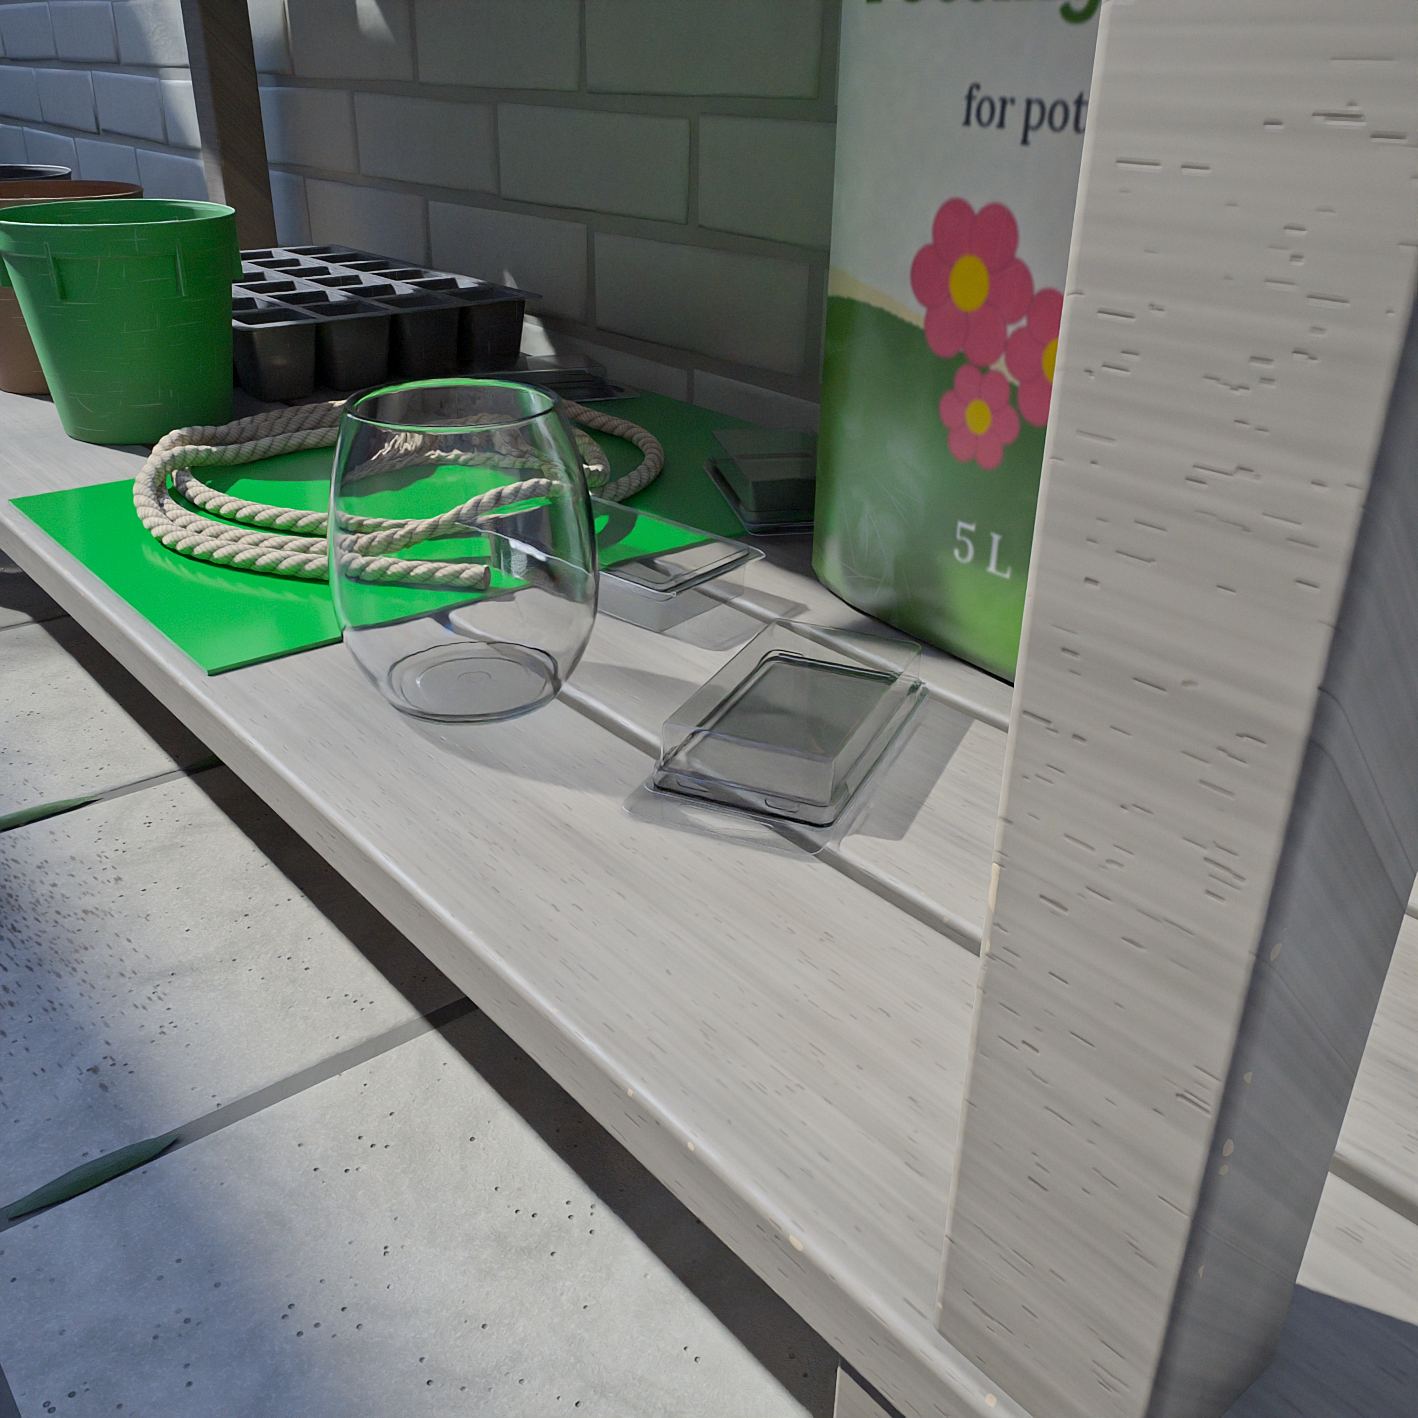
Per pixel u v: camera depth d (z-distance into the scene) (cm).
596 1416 44.3
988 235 43.7
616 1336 47.0
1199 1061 17.6
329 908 70.1
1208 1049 17.4
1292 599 14.8
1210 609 15.6
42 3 163.3
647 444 73.0
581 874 37.0
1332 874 16.7
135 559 58.3
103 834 76.4
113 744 85.9
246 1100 57.5
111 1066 59.1
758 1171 27.3
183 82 137.1
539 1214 51.9
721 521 64.2
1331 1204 26.7
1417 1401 22.8
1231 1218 19.0
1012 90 41.5
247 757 44.3
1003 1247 21.8
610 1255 50.2
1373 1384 23.1
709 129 79.3
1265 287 14.1
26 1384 45.1
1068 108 40.0
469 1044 60.8
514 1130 55.9
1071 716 17.7
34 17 166.6
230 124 117.5
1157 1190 18.8
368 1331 47.1
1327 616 14.6
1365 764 16.1
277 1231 51.0
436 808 40.1
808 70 72.2
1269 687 15.3
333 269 103.7
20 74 177.3
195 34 114.7
